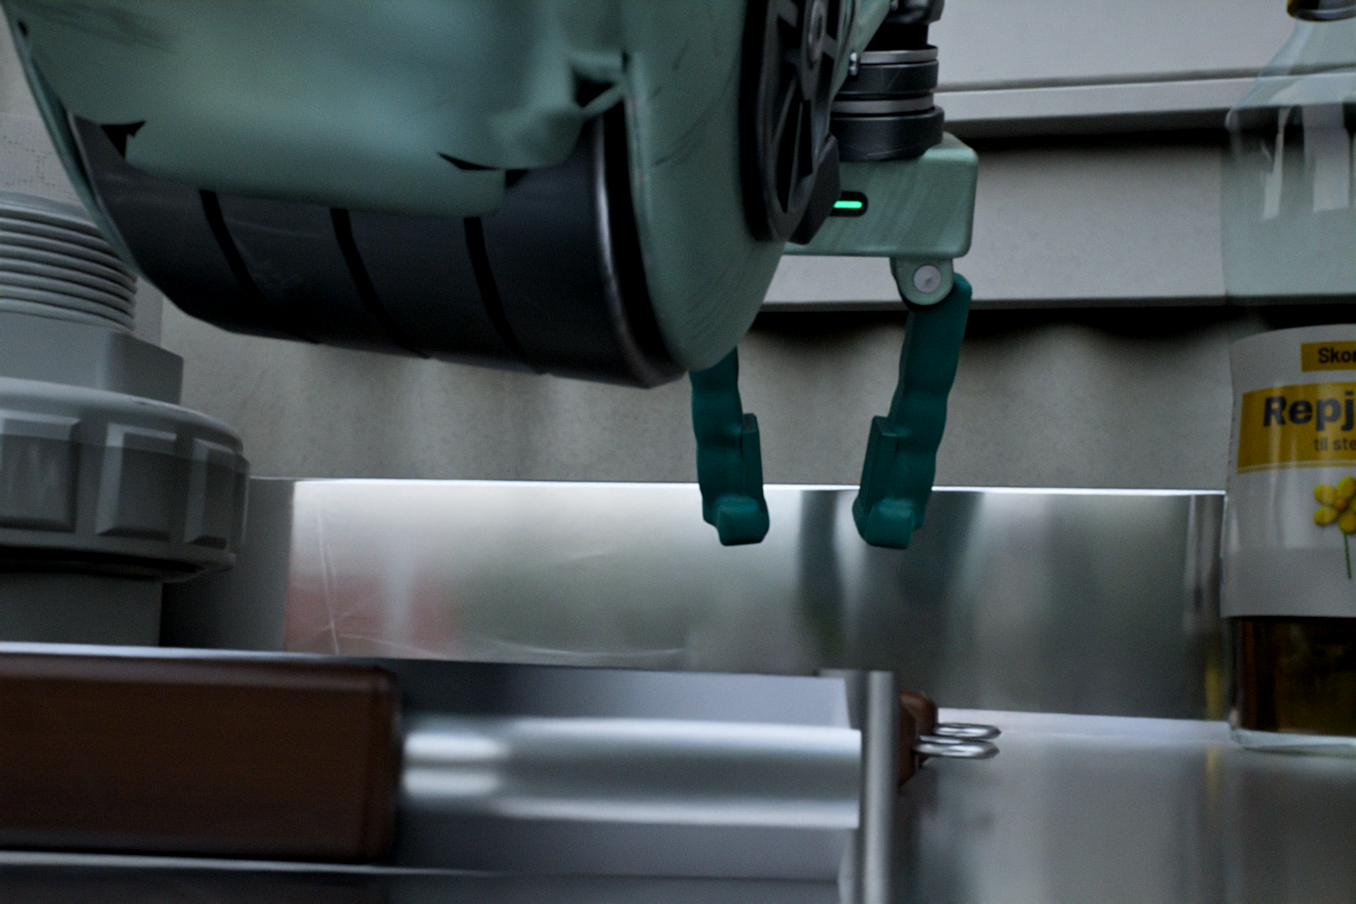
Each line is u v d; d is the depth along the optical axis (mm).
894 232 501
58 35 170
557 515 703
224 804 168
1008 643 655
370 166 169
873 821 179
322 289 195
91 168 189
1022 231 707
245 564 731
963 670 658
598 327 187
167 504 256
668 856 175
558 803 173
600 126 168
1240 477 569
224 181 177
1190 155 696
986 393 739
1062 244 702
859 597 670
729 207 188
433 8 154
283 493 732
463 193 169
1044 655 652
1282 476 552
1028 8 754
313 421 798
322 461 798
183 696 170
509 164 166
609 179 172
